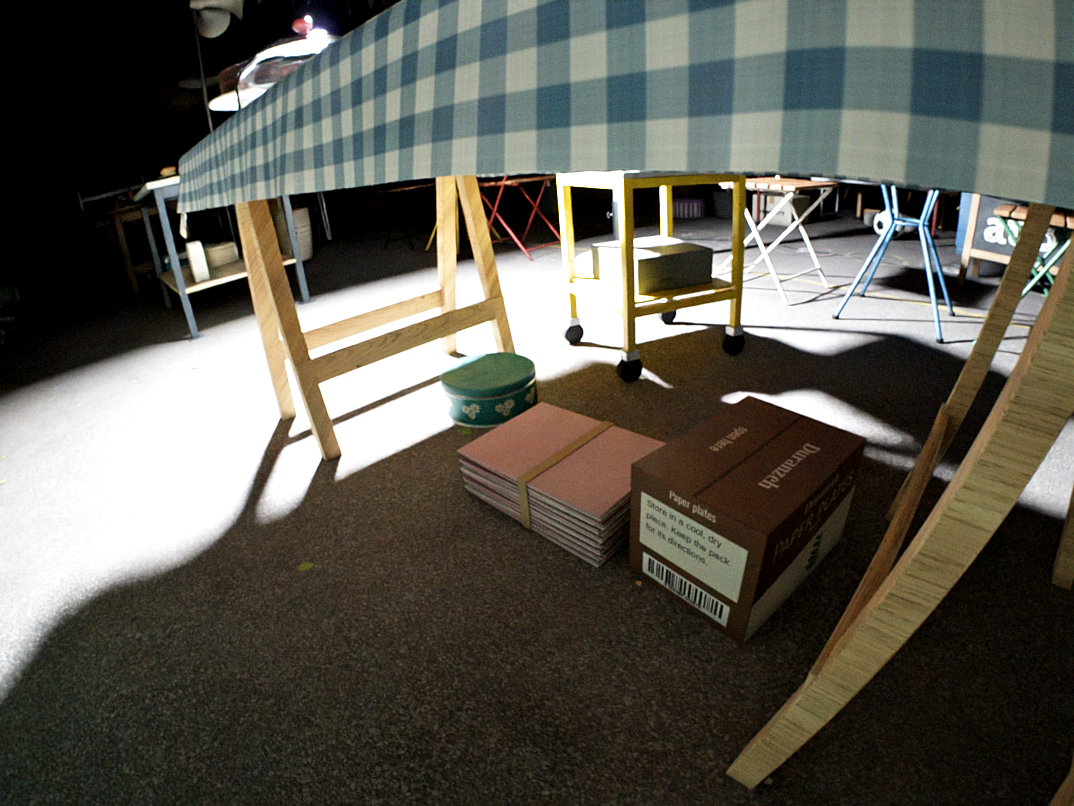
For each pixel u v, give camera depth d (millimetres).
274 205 5081
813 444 717
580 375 1499
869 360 1422
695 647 659
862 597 426
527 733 572
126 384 1833
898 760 455
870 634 314
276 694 630
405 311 1561
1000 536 725
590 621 724
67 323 3287
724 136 188
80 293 4786
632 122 221
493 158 284
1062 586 593
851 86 143
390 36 333
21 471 1243
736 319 1480
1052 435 197
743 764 464
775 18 156
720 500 632
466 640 711
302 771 528
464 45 278
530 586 799
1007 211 1221
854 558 756
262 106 560
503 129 274
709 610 682
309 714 603
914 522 802
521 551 873
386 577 837
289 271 3648
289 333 1106
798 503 606
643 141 220
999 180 124
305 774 524
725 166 191
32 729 528
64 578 833
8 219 7070
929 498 850
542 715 593
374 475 1121
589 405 1329
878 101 138
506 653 686
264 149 579
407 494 1049
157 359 2083
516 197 6563
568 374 1512
